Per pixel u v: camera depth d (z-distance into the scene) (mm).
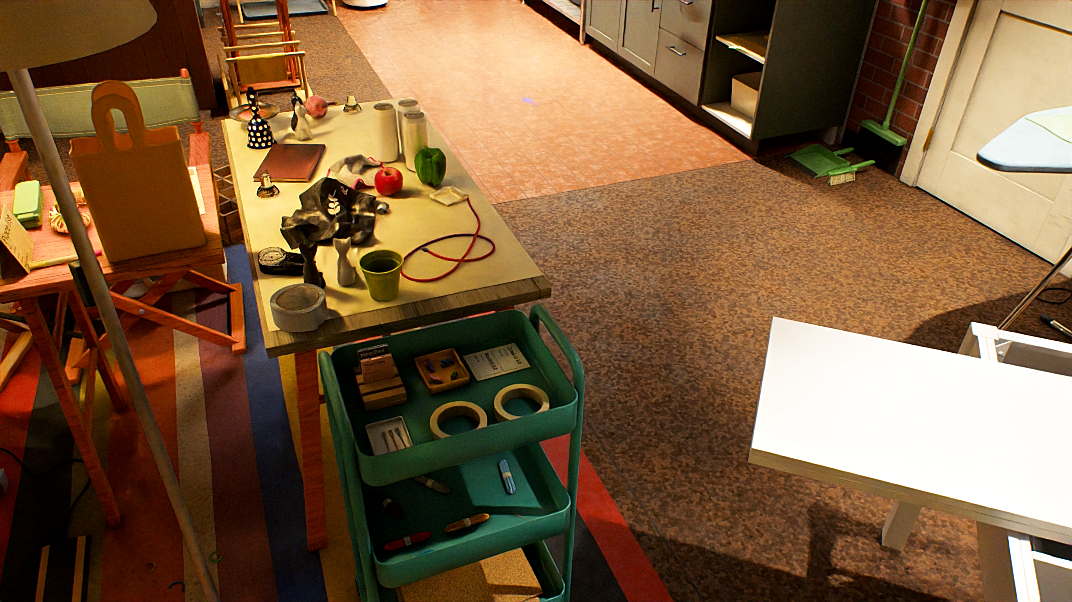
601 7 5161
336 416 1287
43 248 1776
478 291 1704
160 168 1663
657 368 2649
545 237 3347
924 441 1341
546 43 5549
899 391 1445
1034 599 1144
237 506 2138
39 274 1690
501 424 1345
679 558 2027
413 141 2113
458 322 1582
